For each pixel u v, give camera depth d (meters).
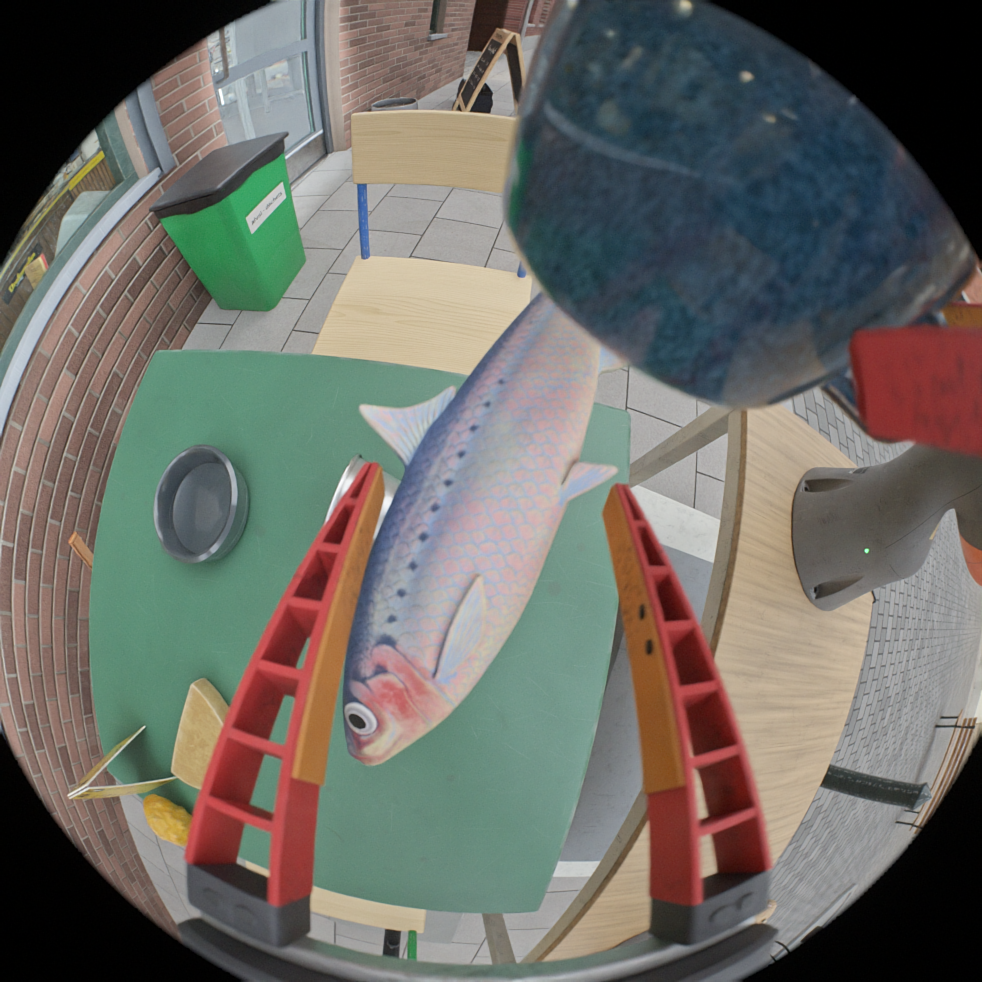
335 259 1.244
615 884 0.294
